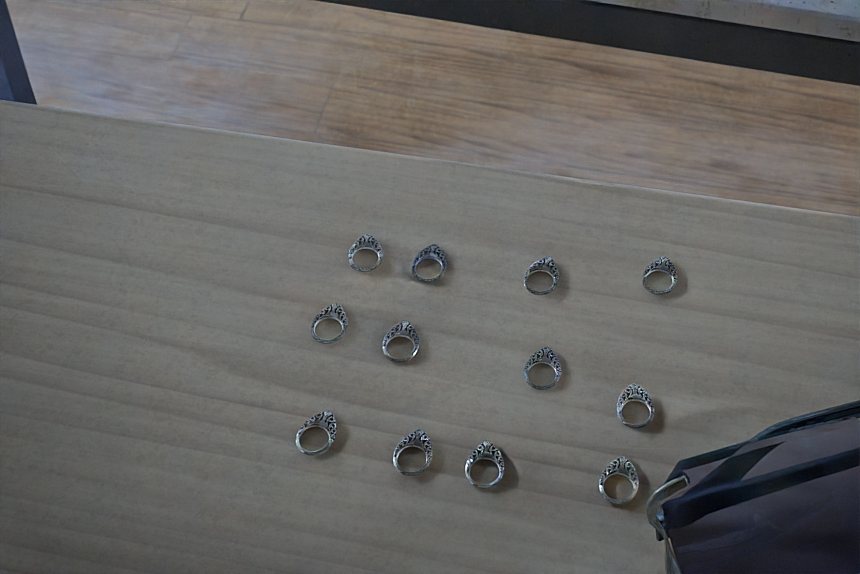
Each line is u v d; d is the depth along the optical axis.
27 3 1.992
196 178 0.494
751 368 0.442
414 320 0.454
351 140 1.819
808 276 0.467
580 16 0.817
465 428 0.427
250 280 0.464
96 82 1.887
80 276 0.465
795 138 1.825
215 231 0.478
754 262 0.470
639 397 0.433
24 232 0.477
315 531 0.404
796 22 0.785
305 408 0.431
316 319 0.452
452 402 0.433
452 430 0.427
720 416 0.430
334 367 0.442
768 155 1.805
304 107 1.858
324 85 1.886
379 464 0.419
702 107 1.862
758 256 0.472
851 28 0.779
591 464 0.419
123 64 1.911
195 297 0.459
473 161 1.796
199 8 1.987
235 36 1.949
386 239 0.476
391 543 0.402
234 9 1.986
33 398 0.433
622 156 1.802
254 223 0.481
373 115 1.849
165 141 0.506
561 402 0.433
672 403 0.433
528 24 0.830
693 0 0.790
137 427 0.427
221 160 0.500
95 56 1.921
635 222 0.482
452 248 0.474
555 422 0.429
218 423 0.428
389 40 1.945
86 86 1.882
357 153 0.502
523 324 0.453
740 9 0.787
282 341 0.448
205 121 1.840
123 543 0.401
